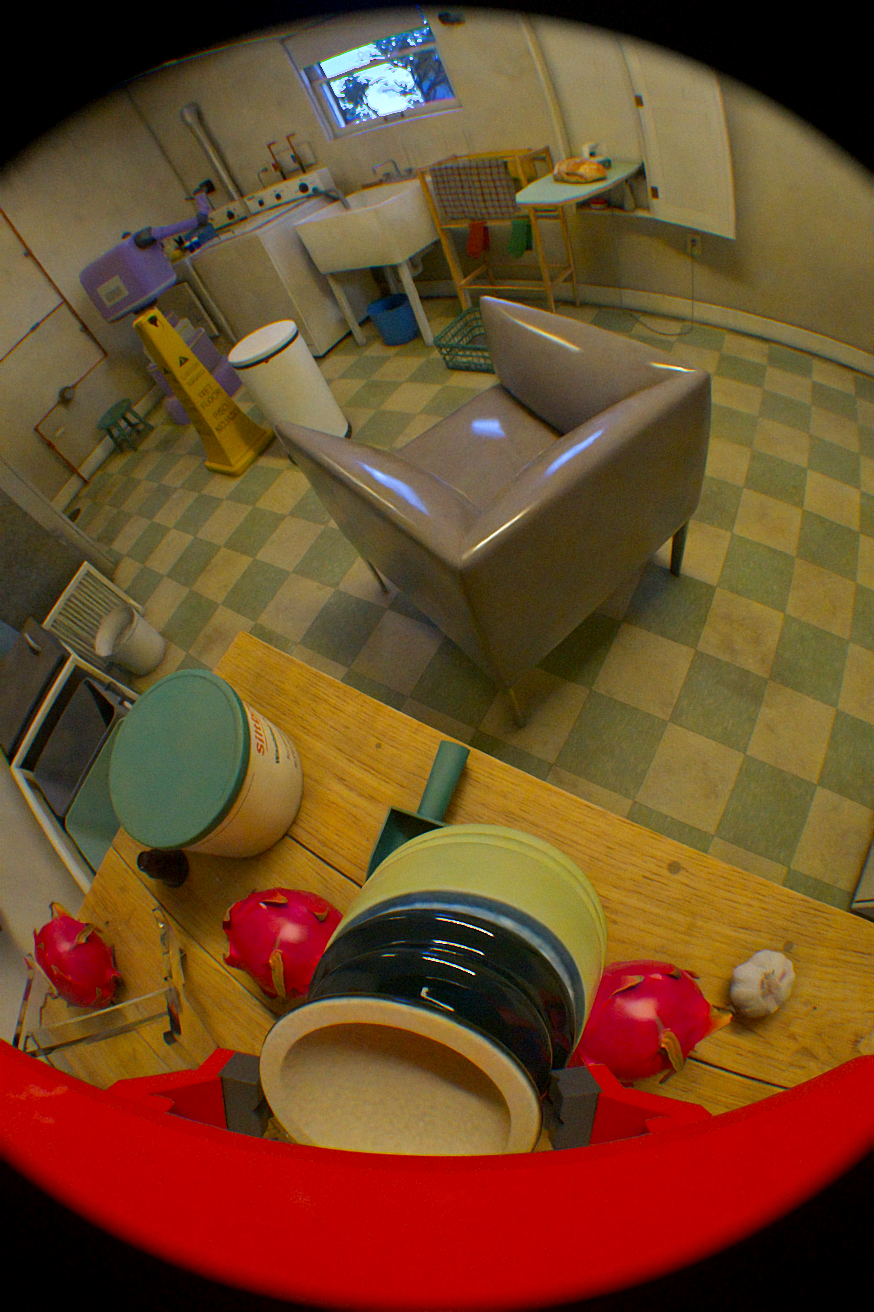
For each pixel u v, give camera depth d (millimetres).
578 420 1047
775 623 1271
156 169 2049
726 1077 248
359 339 2559
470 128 1508
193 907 431
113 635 1829
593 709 1330
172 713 398
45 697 1096
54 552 1657
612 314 2161
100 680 1265
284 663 527
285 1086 81
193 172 2174
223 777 356
